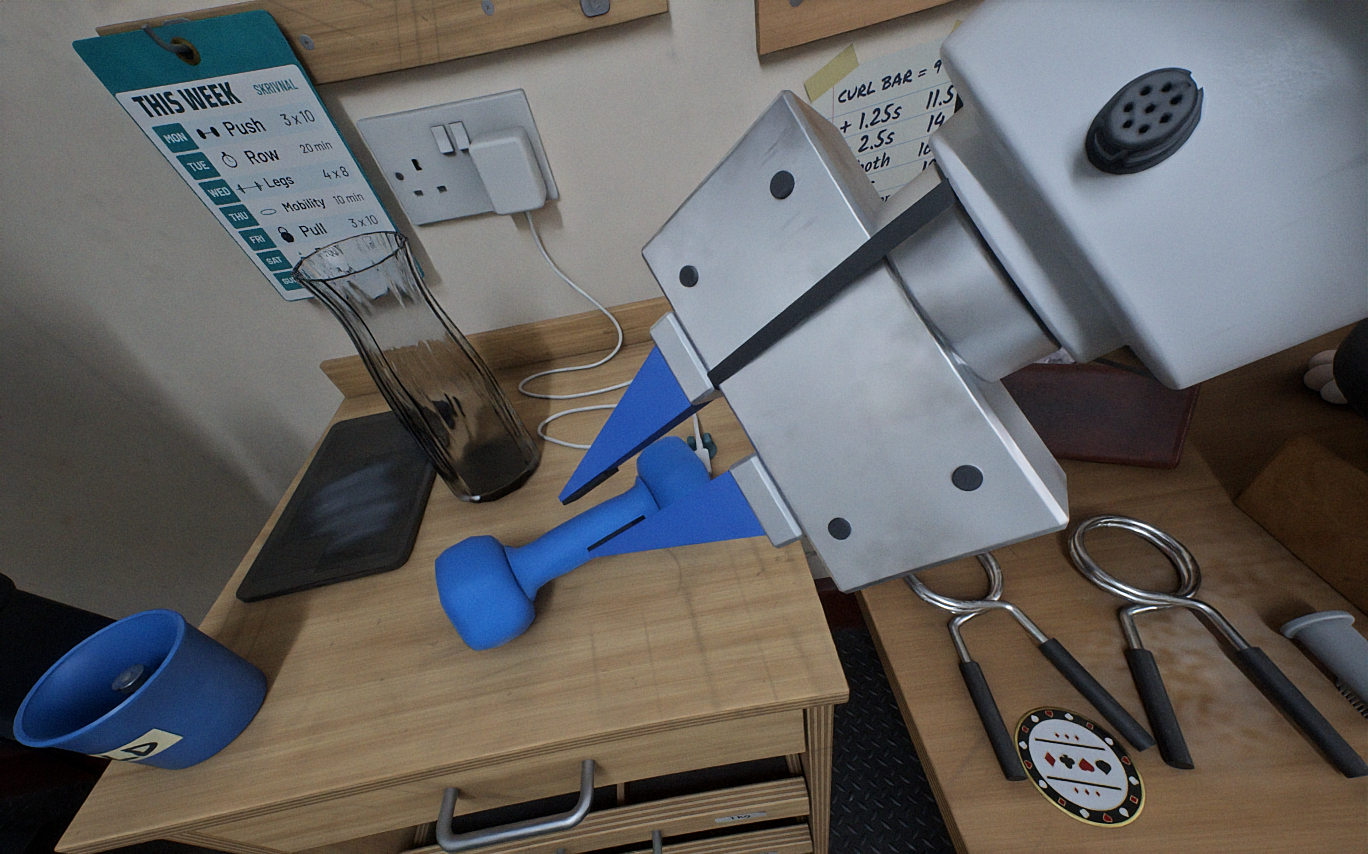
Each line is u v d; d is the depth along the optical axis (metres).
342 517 0.451
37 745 0.279
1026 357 0.119
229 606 0.417
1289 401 0.410
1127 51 0.079
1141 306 0.088
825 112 0.500
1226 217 0.079
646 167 0.516
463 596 0.305
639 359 0.562
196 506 0.772
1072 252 0.096
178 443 0.693
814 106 0.496
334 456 0.513
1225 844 0.251
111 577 0.857
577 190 0.524
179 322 0.585
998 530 0.122
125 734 0.295
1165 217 0.081
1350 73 0.070
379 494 0.464
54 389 0.628
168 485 0.740
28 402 0.636
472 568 0.314
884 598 0.350
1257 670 0.283
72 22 0.424
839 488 0.141
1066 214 0.085
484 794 0.391
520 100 0.464
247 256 0.543
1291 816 0.255
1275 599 0.318
